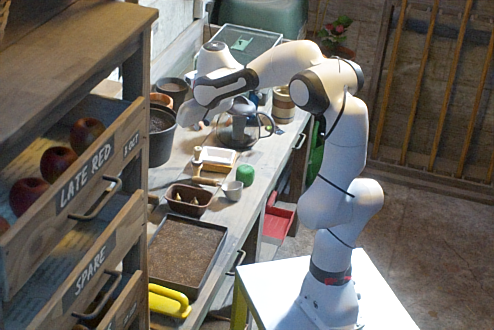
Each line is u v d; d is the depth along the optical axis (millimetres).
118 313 1553
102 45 1244
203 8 3428
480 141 4516
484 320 3497
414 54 4384
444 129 4545
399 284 3659
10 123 1017
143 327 1762
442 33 4282
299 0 3683
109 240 1416
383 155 4479
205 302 2194
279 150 2923
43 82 1121
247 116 2847
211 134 2981
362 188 2138
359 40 4438
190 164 2790
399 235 3985
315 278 2234
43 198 1143
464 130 4513
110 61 1278
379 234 3978
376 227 4027
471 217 4175
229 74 2216
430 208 4215
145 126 1489
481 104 4409
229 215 2549
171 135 2724
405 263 3796
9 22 1290
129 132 1394
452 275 3742
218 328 2976
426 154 4654
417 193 4329
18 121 1023
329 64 2057
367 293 2362
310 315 2247
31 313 1345
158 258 2274
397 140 4665
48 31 1273
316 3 4407
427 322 3456
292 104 3057
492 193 4295
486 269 3808
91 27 1301
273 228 3602
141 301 1675
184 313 2095
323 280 2217
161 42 3156
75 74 1151
